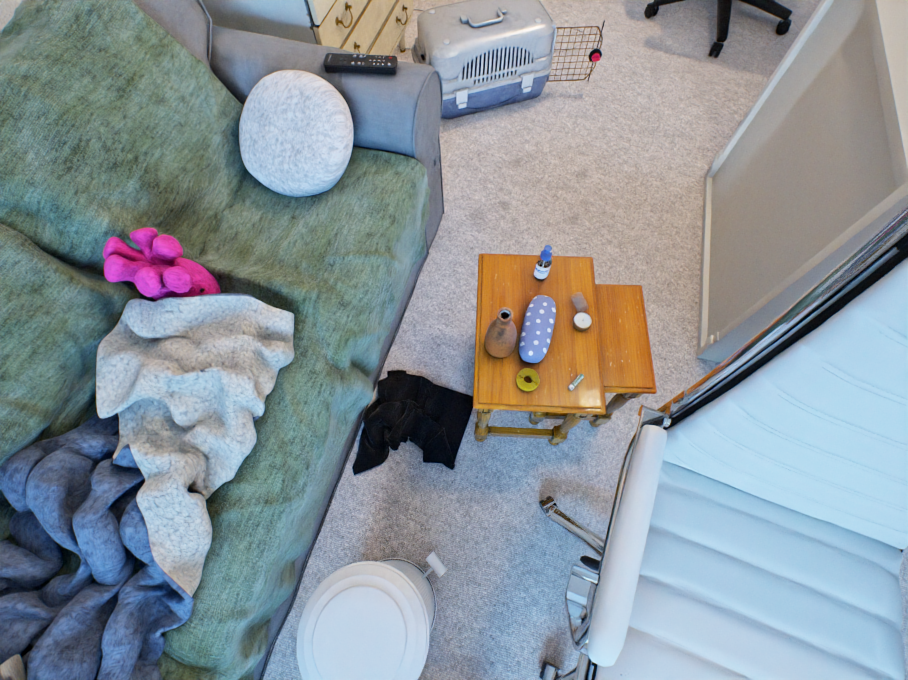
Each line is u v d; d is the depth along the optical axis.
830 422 0.580
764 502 0.853
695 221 1.672
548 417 1.303
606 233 1.657
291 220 1.128
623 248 1.629
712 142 1.826
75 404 0.902
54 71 0.851
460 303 1.550
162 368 0.841
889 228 0.433
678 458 0.852
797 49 1.274
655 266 1.597
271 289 1.011
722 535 0.803
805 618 0.742
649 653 0.725
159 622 0.768
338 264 1.068
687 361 1.452
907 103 0.843
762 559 0.785
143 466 0.797
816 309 0.524
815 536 0.818
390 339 1.459
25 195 0.824
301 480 0.920
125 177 0.942
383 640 0.801
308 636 0.816
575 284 1.063
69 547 0.767
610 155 1.807
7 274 0.806
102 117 0.905
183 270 0.866
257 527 0.847
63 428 0.892
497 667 1.133
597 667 0.757
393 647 0.798
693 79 1.975
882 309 0.452
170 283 0.848
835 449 0.610
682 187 1.736
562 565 1.223
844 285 0.488
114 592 0.765
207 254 1.070
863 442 0.578
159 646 0.762
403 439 1.344
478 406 0.955
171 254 0.871
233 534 0.831
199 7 1.097
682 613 0.746
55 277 0.863
